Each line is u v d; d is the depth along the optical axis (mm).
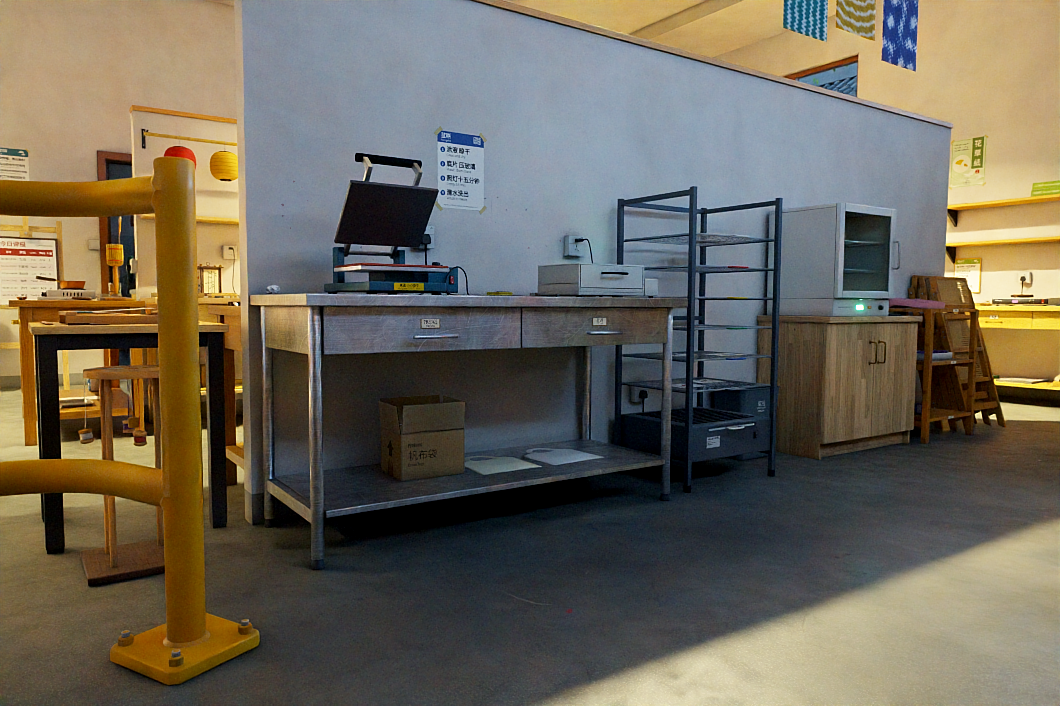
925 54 6975
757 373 4084
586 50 3312
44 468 1745
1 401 5818
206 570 2179
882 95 7330
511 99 3110
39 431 2615
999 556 2340
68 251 6898
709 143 3780
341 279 2496
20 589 2028
